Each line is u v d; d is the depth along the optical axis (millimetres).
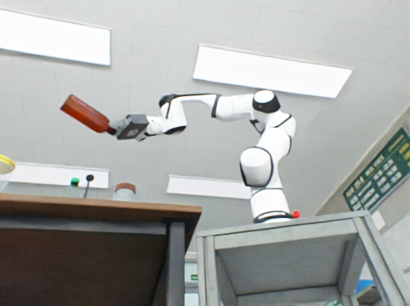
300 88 3057
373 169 3666
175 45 2698
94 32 2558
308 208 4631
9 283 1235
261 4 2496
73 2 2414
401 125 3343
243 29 2631
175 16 2525
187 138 3486
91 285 1301
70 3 2418
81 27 2524
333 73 2958
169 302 823
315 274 988
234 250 768
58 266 1164
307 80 2996
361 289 3261
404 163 3259
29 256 1097
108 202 924
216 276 715
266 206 1015
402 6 2583
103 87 2959
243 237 769
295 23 2622
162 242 1084
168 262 909
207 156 3715
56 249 1075
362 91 3159
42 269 1173
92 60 2730
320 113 3333
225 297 986
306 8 2540
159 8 2475
